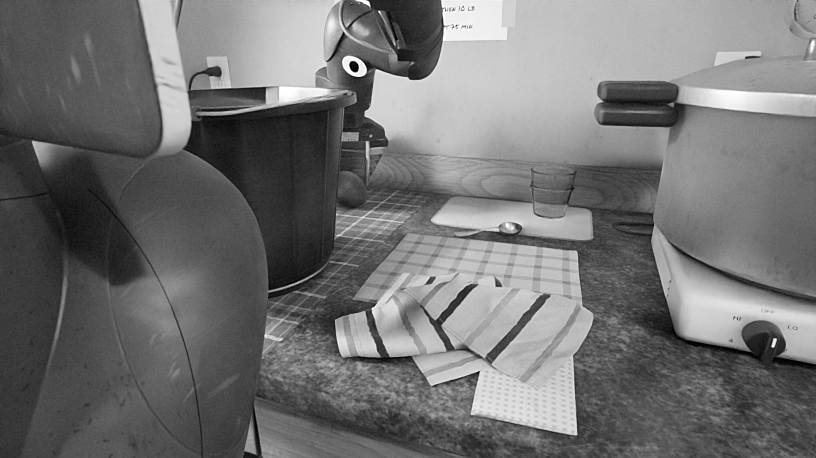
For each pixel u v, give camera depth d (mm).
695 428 399
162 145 106
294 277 619
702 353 497
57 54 104
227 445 200
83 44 99
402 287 626
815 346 447
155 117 101
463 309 525
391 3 532
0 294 150
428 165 1060
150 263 187
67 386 166
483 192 1035
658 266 633
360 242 797
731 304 468
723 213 474
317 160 577
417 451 460
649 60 868
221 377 194
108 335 173
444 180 1058
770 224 439
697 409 420
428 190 1081
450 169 1044
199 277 195
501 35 941
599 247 769
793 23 428
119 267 182
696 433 393
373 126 863
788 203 425
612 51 884
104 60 98
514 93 973
